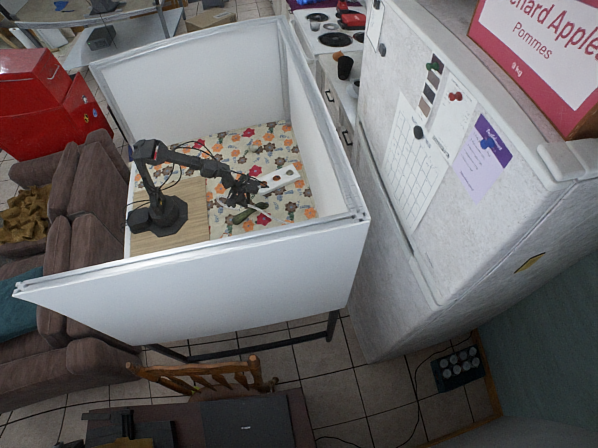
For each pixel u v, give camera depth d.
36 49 1.720
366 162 1.064
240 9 4.191
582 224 0.522
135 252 1.335
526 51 0.402
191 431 1.017
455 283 0.656
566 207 0.406
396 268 0.977
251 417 1.040
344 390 1.768
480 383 1.739
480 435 1.350
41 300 0.649
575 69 0.339
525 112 0.415
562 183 0.337
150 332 1.020
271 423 1.031
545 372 1.204
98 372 1.292
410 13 0.548
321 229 0.689
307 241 0.704
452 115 0.507
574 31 0.331
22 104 1.724
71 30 4.068
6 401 1.299
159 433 0.962
